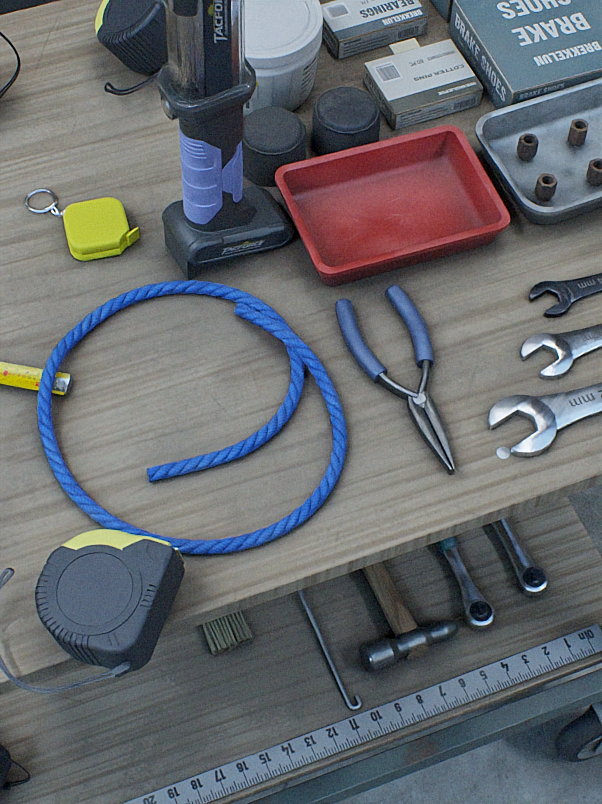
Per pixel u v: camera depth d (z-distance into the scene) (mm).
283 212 1177
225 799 1502
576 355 1122
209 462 1059
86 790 1504
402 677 1579
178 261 1161
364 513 1049
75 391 1100
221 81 1013
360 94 1217
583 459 1078
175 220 1140
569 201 1211
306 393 1104
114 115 1253
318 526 1043
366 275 1157
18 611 1002
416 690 1571
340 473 1067
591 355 1129
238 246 1149
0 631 994
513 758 1788
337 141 1205
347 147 1210
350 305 1135
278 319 1128
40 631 994
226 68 1005
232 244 1143
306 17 1215
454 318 1145
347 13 1295
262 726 1545
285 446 1078
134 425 1085
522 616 1621
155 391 1102
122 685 1567
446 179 1219
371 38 1291
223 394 1101
